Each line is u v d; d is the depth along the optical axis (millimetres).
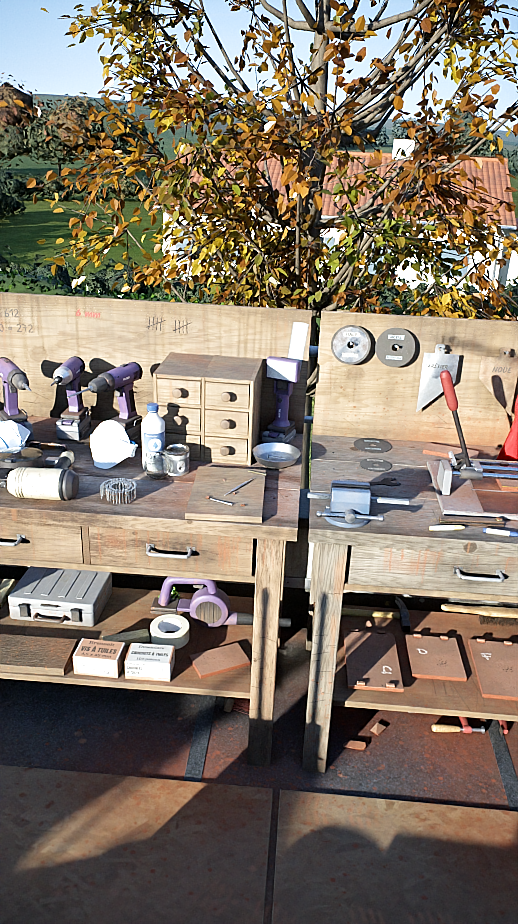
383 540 1914
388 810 2147
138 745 2344
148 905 1859
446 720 2500
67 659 2329
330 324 2360
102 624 2541
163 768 2264
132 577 2885
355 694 2276
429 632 2575
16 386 2201
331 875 1954
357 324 2353
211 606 2503
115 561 2021
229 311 2366
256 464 2275
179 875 1936
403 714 2517
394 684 2273
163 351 2437
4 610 2592
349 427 2497
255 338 2396
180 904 1865
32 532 2002
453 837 2075
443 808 2162
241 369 2254
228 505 1981
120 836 2034
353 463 2312
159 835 2041
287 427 2411
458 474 2078
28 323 2432
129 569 2030
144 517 1940
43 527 1993
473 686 2332
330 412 2481
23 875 1920
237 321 2378
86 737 2366
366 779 2258
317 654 2095
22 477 1966
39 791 2159
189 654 2415
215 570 2009
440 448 2417
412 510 2037
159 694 2556
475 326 2329
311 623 2754
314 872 1960
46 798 2138
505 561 1932
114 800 2140
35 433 2428
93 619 2516
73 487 1974
